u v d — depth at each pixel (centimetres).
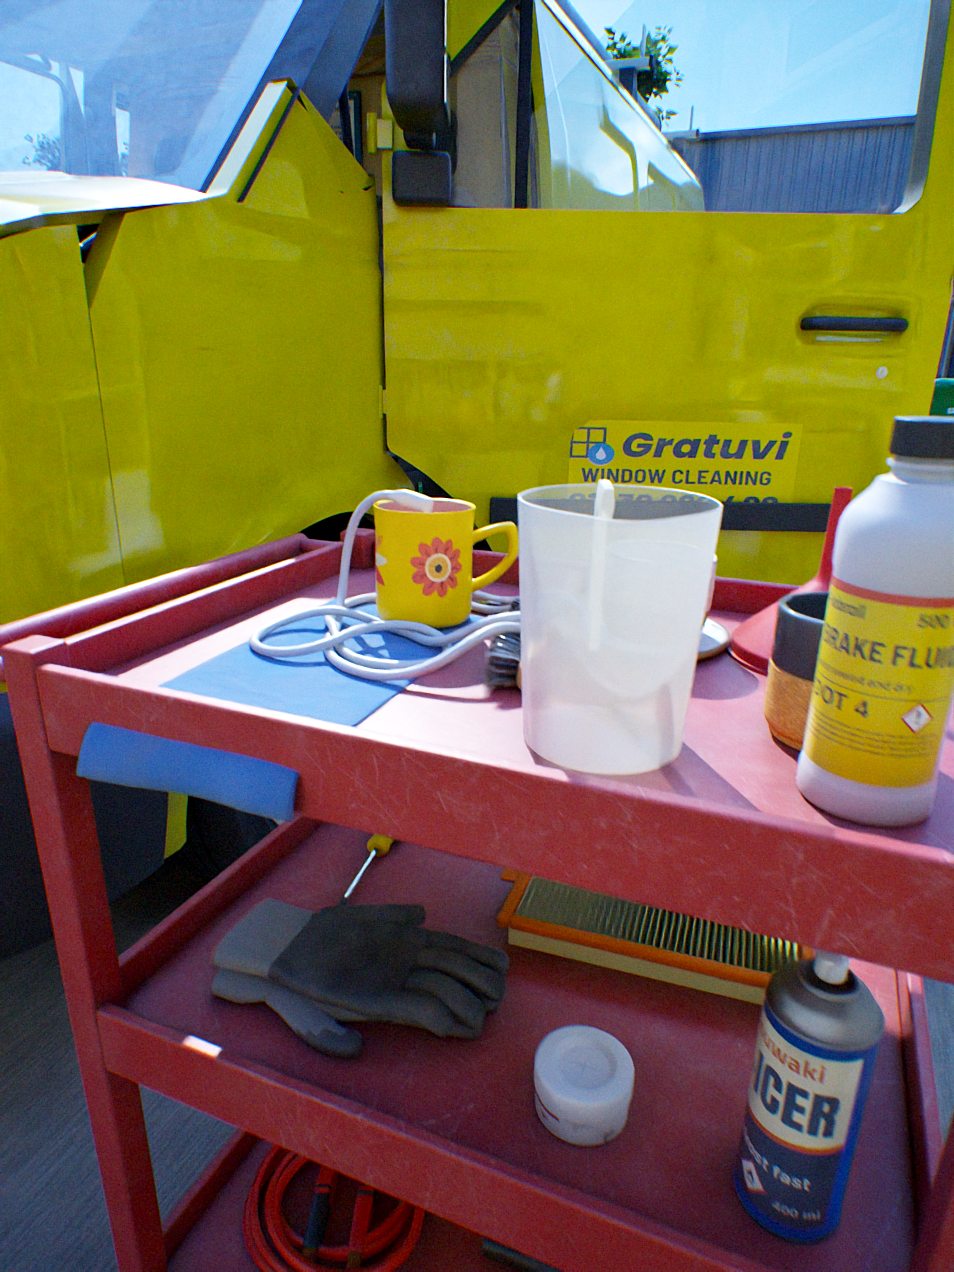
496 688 58.4
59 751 54.7
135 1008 66.8
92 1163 107.2
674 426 155.6
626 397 153.4
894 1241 50.1
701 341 149.9
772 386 152.3
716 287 146.9
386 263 146.7
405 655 64.5
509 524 69.9
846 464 157.5
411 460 158.0
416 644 66.9
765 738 51.9
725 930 76.9
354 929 69.5
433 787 43.3
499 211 143.9
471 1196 52.1
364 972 65.1
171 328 104.1
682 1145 56.0
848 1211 51.8
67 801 57.3
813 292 146.9
